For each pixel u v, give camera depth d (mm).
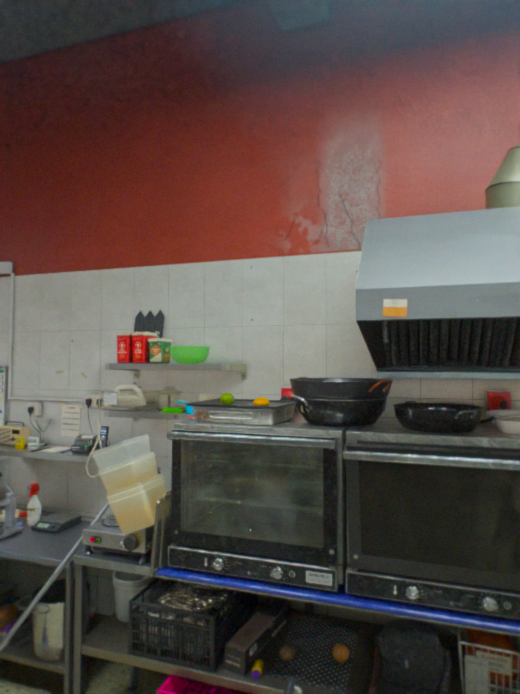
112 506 2206
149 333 2786
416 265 1655
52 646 2516
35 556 2521
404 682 1981
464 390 2423
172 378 2953
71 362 3200
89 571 3091
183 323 2945
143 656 2195
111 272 3126
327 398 2000
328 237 2684
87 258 3200
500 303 1472
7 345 3380
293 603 2659
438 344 2245
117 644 2297
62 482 3185
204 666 2100
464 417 1823
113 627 2444
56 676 2696
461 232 1772
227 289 2860
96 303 3154
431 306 1536
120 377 3073
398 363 2357
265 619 2319
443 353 2226
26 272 3360
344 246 2654
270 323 2766
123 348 2794
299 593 1876
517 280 1465
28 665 2794
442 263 1630
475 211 1882
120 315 3091
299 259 2725
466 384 2421
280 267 2759
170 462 2936
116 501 2191
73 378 3189
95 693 2558
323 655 2210
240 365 2718
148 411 2717
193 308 2927
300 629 2426
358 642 2315
